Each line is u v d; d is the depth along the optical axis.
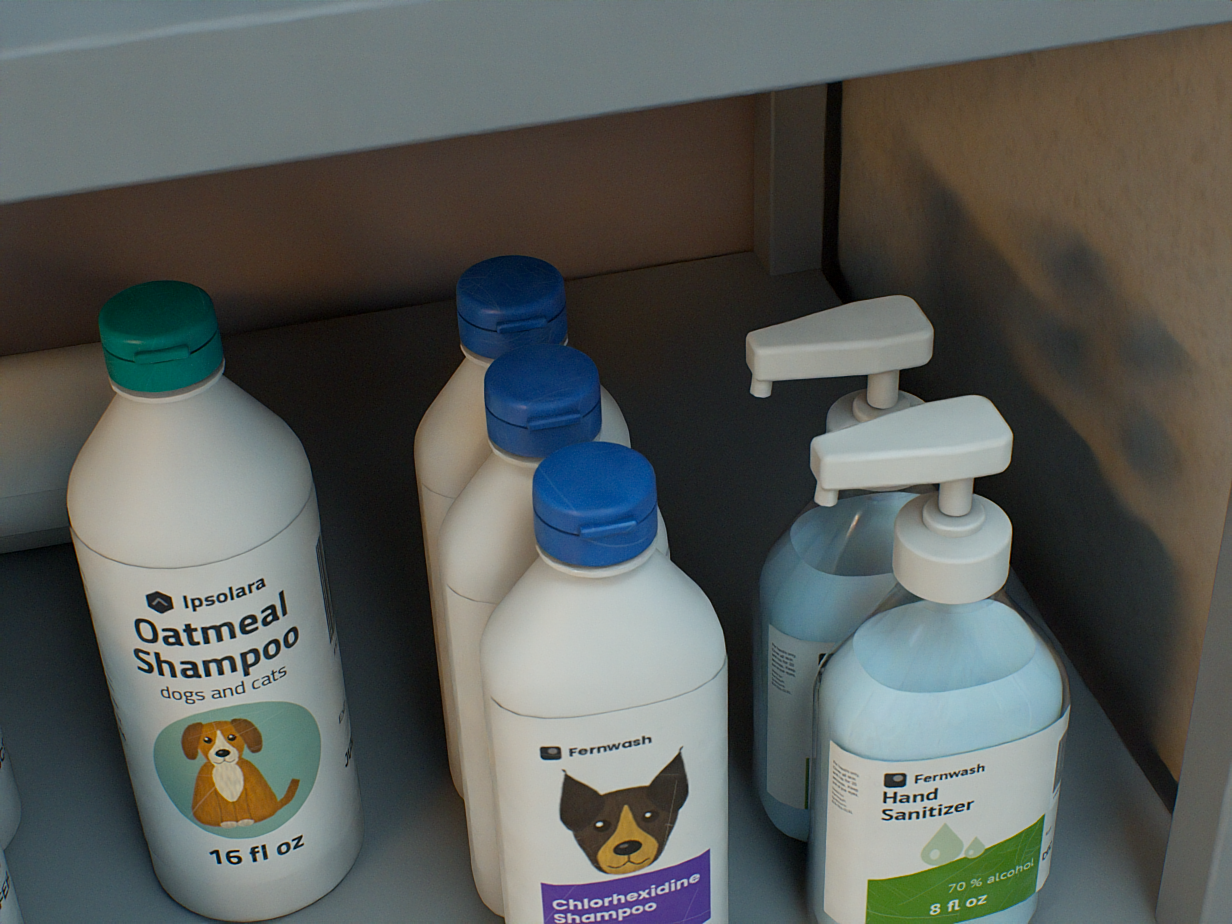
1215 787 0.566
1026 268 0.724
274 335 0.895
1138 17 0.414
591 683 0.511
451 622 0.565
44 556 0.779
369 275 0.913
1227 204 0.576
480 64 0.385
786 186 0.895
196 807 0.600
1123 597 0.691
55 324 0.889
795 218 0.906
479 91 0.388
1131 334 0.650
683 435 0.826
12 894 0.610
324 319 0.920
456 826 0.662
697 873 0.561
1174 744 0.672
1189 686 0.653
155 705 0.579
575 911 0.557
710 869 0.564
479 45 0.382
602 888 0.553
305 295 0.911
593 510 0.488
